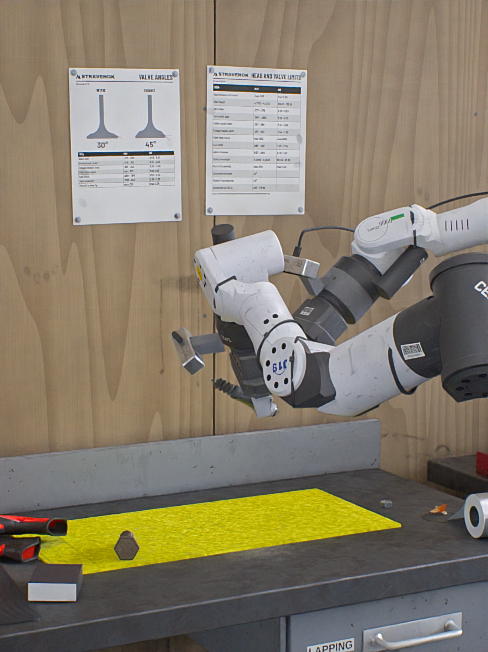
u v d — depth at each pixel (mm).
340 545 2236
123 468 2510
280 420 2703
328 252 2711
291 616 2064
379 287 2112
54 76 2403
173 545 2217
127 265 2510
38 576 1975
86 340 2489
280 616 2019
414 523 2370
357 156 2717
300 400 1730
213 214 2580
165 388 2576
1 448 2437
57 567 2022
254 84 2589
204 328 2600
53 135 2415
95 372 2505
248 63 2579
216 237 1992
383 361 1642
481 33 2823
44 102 2400
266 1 2582
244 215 2613
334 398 1713
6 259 2401
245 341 1992
